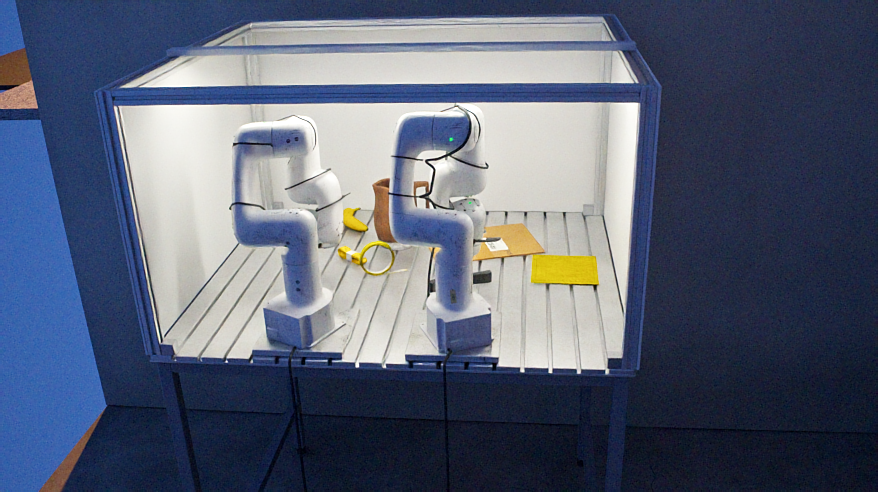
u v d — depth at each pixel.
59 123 2.734
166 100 1.531
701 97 2.475
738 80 2.442
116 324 3.042
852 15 2.330
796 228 2.610
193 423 3.090
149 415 3.145
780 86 2.436
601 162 2.372
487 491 2.697
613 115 2.184
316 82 2.387
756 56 2.408
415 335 1.788
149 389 3.148
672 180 2.591
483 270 2.114
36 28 2.607
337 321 1.846
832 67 2.396
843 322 2.726
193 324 1.894
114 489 2.750
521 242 2.260
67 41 2.614
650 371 2.880
